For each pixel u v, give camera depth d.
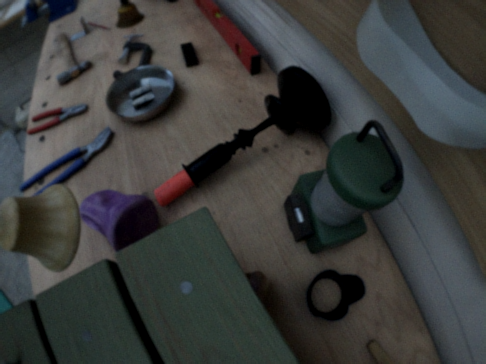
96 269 0.151
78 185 0.411
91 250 0.364
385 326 0.331
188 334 0.139
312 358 0.313
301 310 0.343
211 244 0.163
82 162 0.416
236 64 0.552
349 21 0.257
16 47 1.032
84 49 0.587
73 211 0.180
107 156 0.438
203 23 0.631
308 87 0.362
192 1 0.696
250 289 0.152
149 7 0.683
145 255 0.158
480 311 0.217
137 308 0.144
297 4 0.330
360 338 0.324
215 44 0.585
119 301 0.144
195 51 0.571
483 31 0.121
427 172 0.266
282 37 0.452
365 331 0.329
